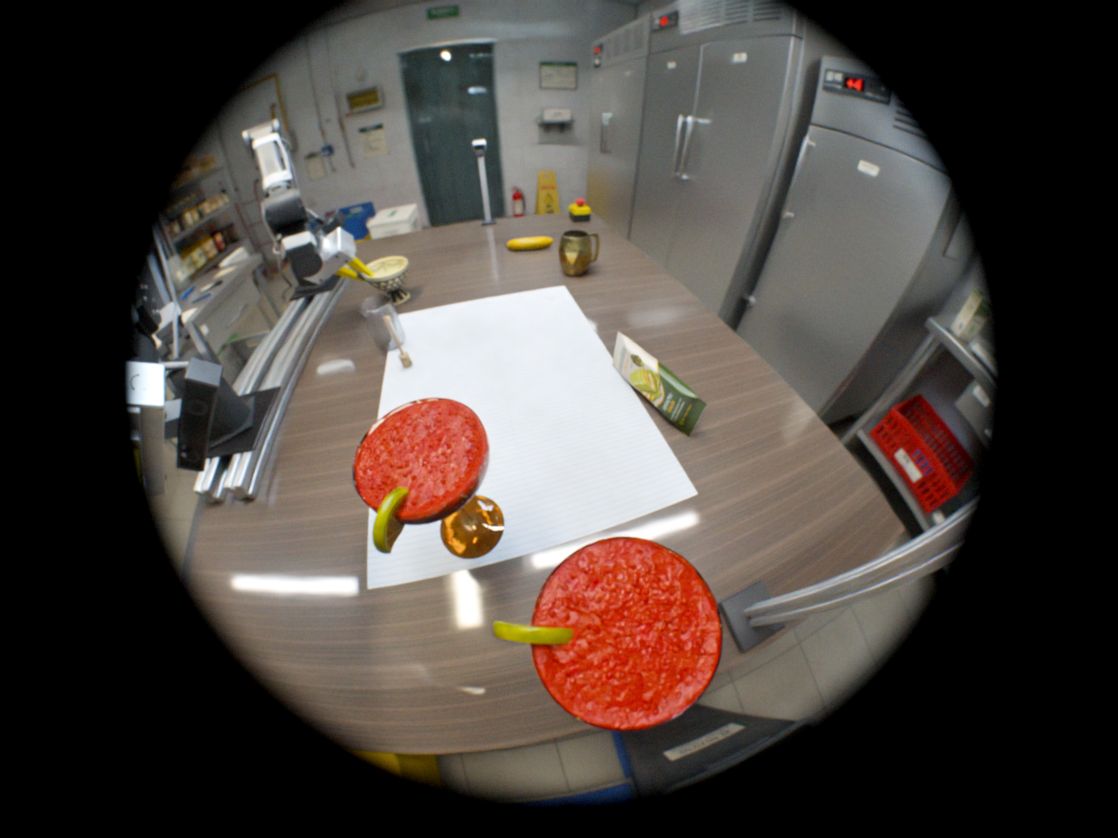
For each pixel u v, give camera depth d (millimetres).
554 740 610
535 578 304
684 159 1395
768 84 814
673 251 1784
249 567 270
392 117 2718
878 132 583
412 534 333
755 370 540
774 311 1268
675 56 1226
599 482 387
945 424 871
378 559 308
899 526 301
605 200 2668
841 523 323
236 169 2384
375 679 214
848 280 881
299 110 2281
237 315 948
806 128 870
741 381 519
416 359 562
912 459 867
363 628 251
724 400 487
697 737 390
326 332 634
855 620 749
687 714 549
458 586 295
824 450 408
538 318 657
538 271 826
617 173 2303
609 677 122
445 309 688
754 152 1015
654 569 162
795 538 318
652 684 118
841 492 355
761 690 658
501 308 688
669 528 342
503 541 333
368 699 197
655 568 162
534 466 404
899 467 929
